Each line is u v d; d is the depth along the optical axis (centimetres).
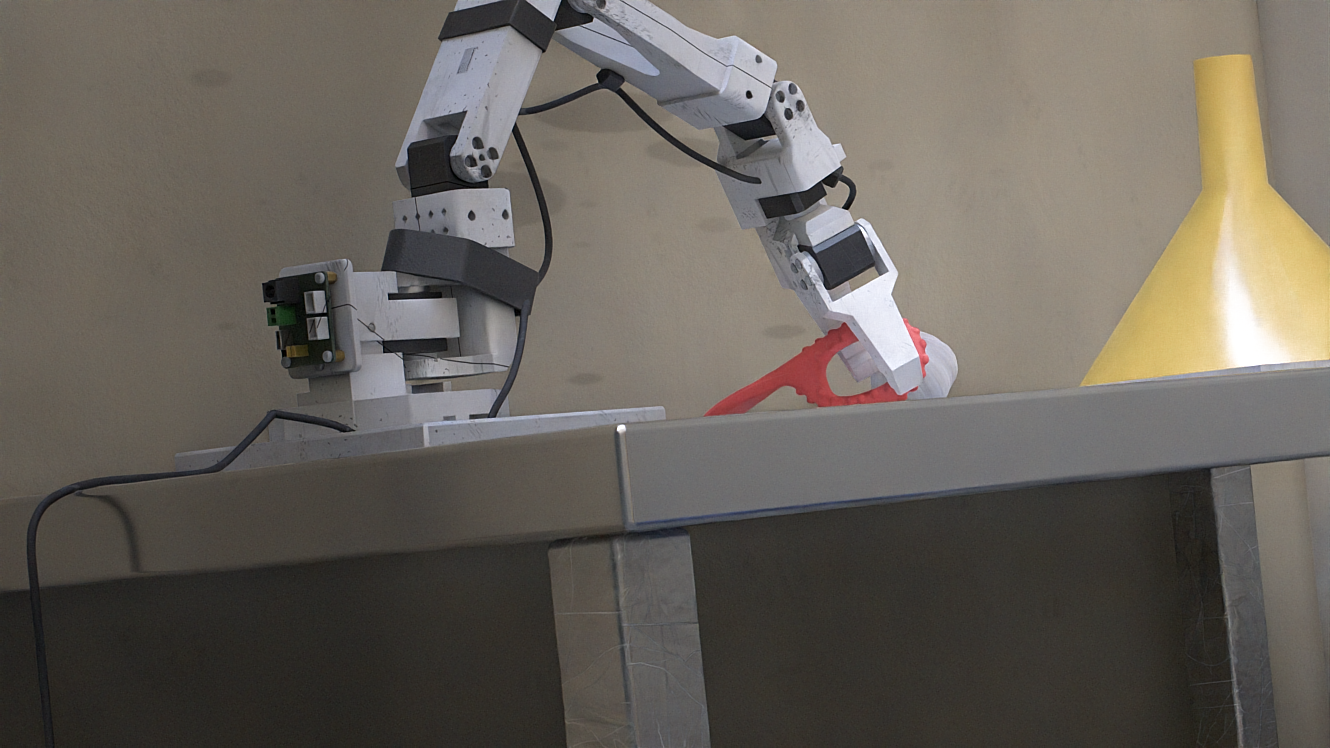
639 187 221.7
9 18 190.7
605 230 219.4
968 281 242.1
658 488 145.4
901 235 237.8
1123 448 165.9
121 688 192.4
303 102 204.0
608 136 220.2
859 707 231.7
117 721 192.1
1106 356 212.4
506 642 211.4
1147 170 256.3
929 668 236.5
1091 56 252.9
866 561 233.1
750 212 208.5
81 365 192.2
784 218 208.6
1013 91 246.8
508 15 191.4
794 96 205.1
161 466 195.3
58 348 191.3
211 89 199.6
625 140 221.1
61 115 192.5
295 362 183.1
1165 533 254.6
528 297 190.7
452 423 178.7
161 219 196.6
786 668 227.3
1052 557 245.9
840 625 231.0
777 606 227.2
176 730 194.7
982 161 244.0
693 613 149.6
